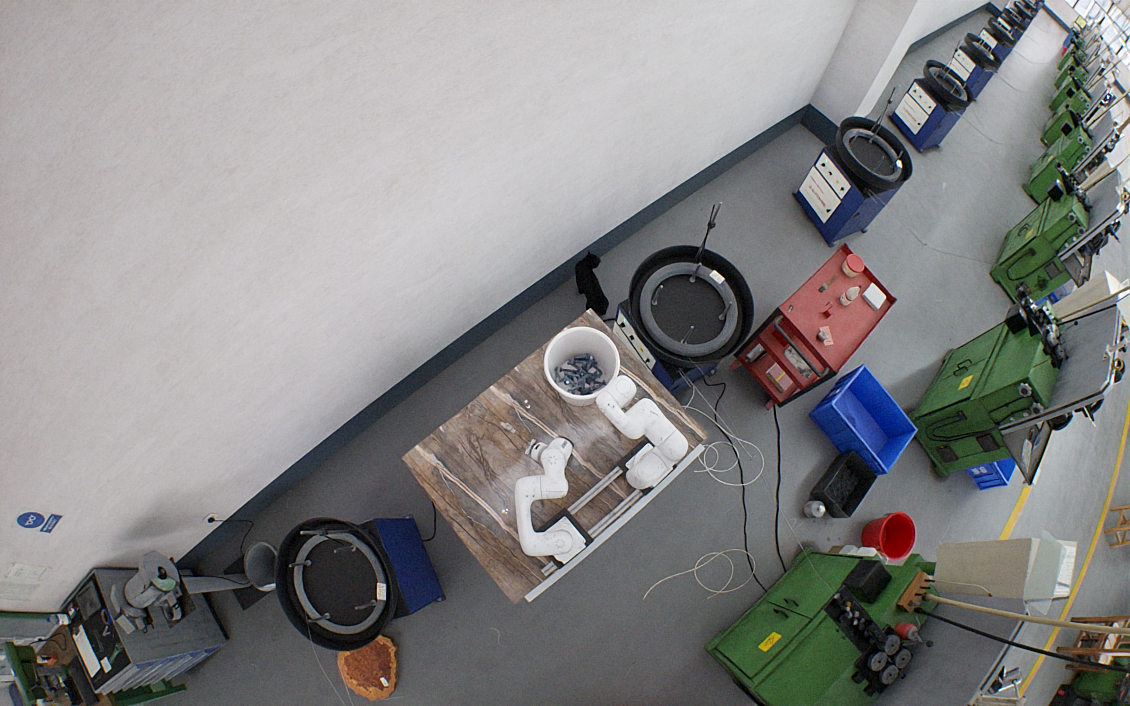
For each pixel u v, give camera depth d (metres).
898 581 1.459
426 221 1.741
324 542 1.838
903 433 2.551
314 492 2.594
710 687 2.179
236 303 1.315
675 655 2.268
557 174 2.093
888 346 2.978
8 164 0.398
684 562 2.481
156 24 0.536
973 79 3.916
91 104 0.525
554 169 2.046
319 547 1.828
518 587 1.640
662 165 2.723
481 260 2.238
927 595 1.343
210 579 1.936
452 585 2.422
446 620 2.340
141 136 0.692
